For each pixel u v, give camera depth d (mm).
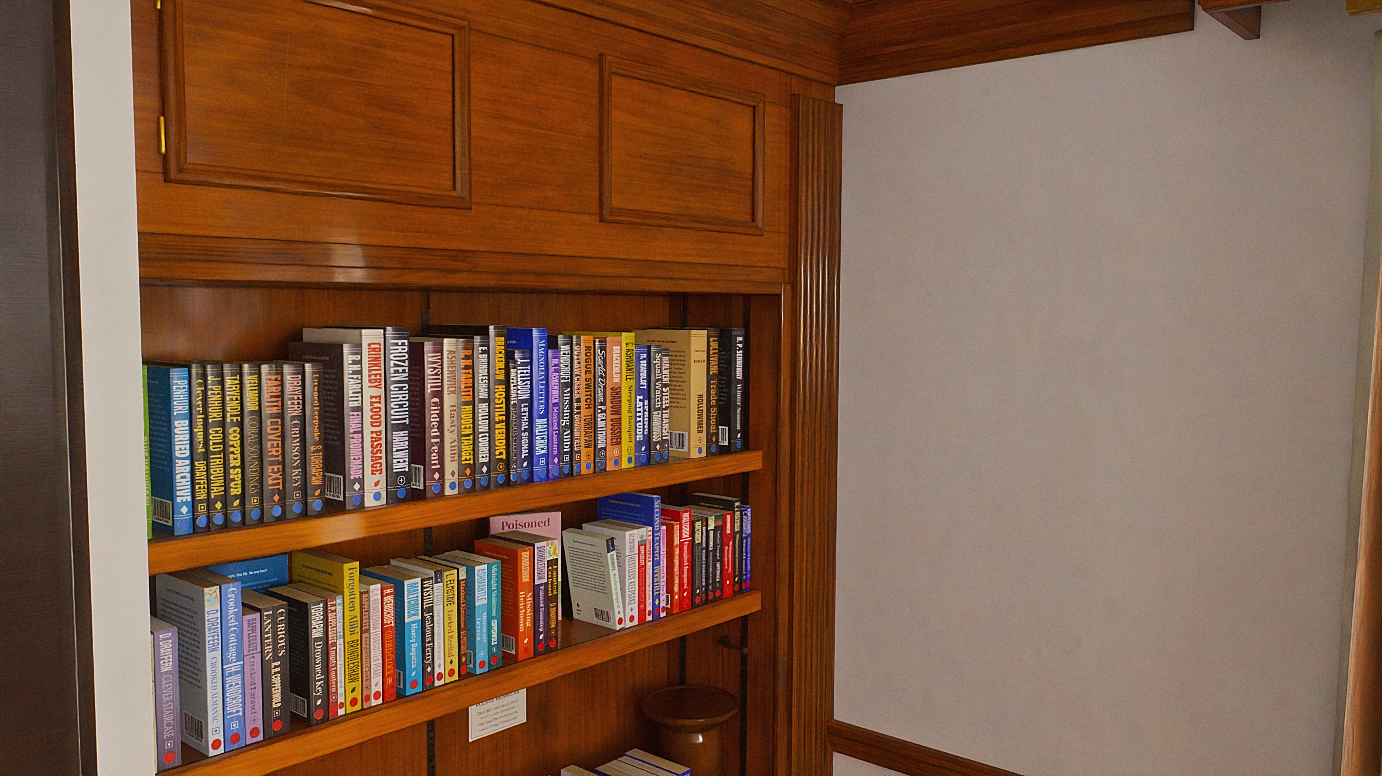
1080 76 1823
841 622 2197
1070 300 1854
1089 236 1827
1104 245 1811
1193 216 1718
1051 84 1856
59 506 475
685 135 1816
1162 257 1752
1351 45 1565
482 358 1585
